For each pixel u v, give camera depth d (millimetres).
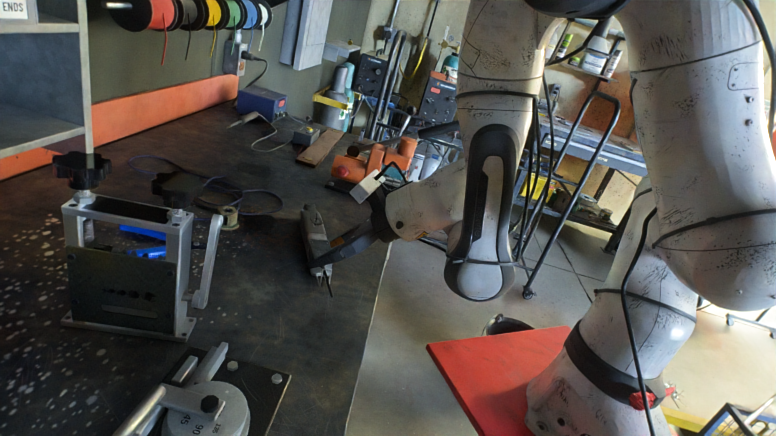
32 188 729
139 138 1025
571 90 3903
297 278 714
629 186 4236
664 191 430
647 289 507
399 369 1807
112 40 887
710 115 389
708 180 397
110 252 463
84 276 473
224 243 744
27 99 629
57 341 486
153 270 477
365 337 634
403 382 1749
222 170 997
